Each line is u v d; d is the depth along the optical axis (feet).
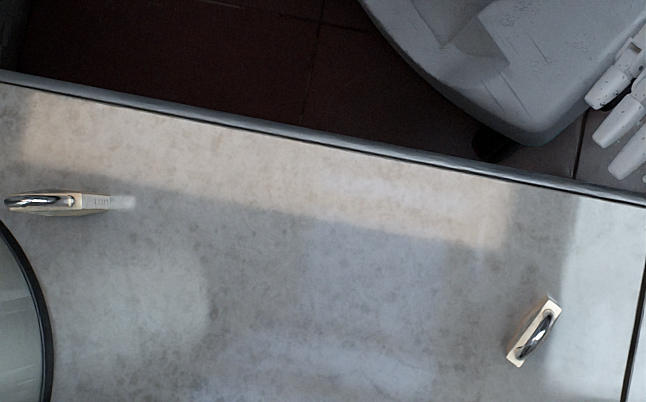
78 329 1.796
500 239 1.804
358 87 4.898
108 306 1.798
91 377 1.793
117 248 1.802
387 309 1.799
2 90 1.812
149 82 4.896
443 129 4.891
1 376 1.627
